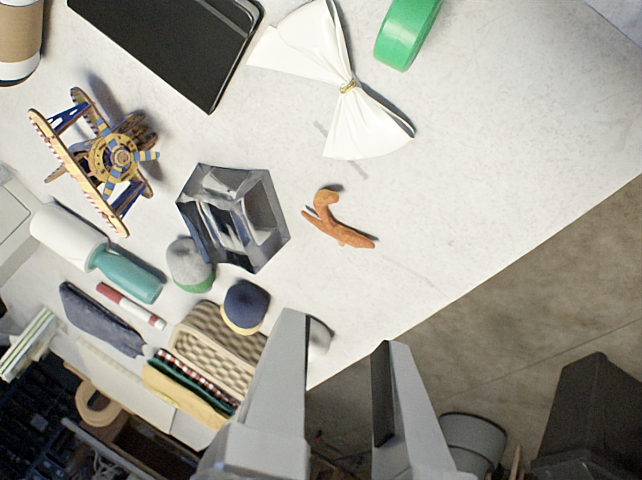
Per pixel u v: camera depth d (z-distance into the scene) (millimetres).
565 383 1655
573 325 1565
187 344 683
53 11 367
